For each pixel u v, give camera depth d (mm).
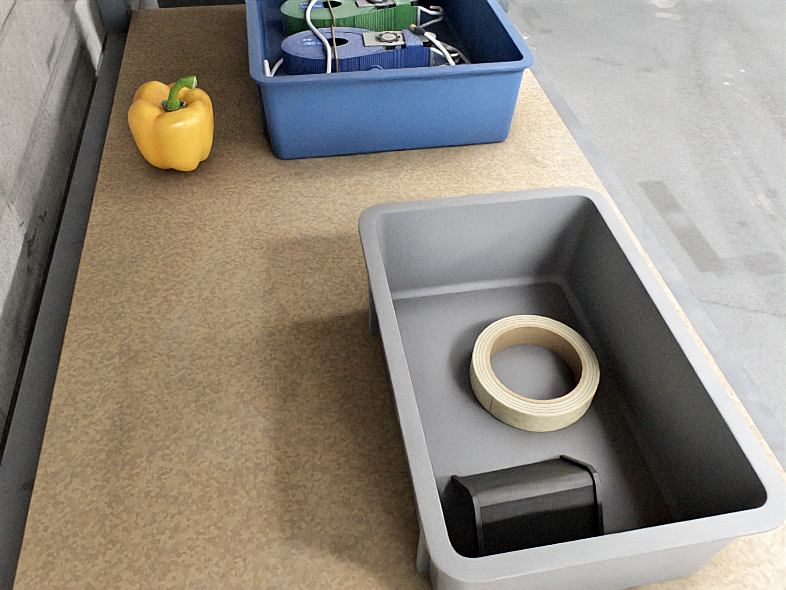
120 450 515
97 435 524
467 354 575
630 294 522
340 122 752
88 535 468
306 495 494
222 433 528
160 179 750
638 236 734
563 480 449
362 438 529
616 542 363
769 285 971
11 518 494
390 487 500
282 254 672
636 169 1160
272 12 1026
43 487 492
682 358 460
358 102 737
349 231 699
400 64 890
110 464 507
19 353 695
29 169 778
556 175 777
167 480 499
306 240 687
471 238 589
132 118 699
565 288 632
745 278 980
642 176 1146
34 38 842
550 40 1489
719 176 1153
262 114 782
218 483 499
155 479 499
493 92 758
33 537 466
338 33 905
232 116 843
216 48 966
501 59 815
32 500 485
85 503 485
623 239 536
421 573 457
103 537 468
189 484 497
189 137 710
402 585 451
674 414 476
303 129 750
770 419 573
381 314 473
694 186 1131
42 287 783
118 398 548
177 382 561
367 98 735
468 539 462
